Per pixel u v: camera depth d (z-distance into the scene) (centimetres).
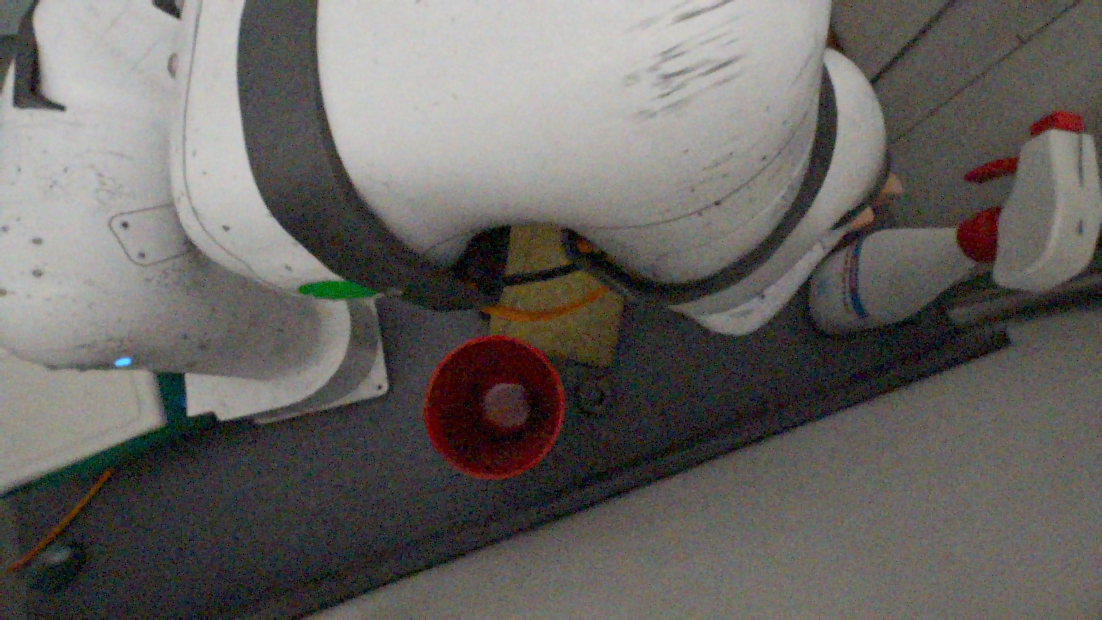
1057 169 26.6
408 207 10.3
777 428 41.6
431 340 48.0
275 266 11.5
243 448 45.6
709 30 7.4
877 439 30.7
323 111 9.0
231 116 10.0
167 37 20.8
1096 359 30.9
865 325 42.6
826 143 13.3
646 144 8.2
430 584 34.6
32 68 21.8
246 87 9.5
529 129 8.2
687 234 11.5
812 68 8.6
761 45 7.7
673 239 11.7
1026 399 28.2
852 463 28.0
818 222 18.9
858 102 17.7
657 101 7.8
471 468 34.0
